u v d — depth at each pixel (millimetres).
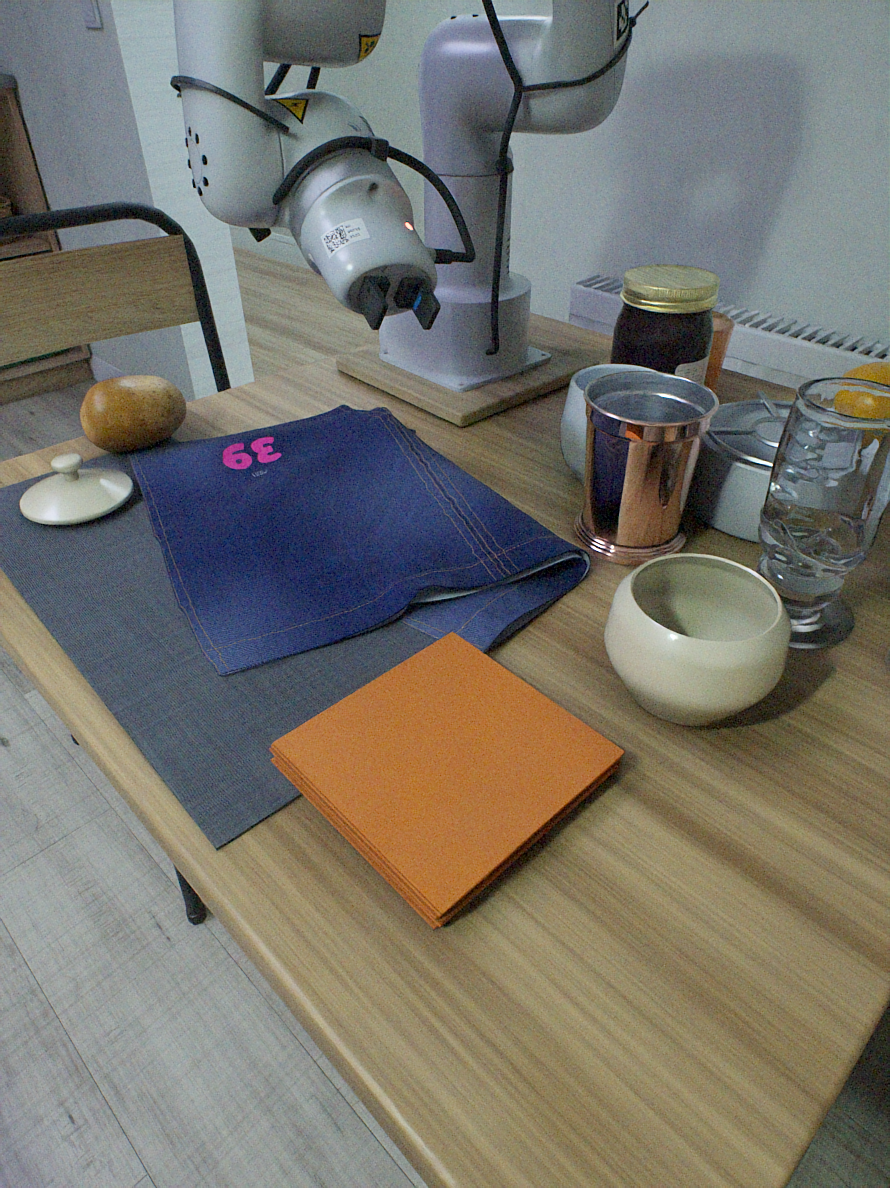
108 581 510
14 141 2289
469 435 684
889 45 779
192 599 489
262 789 373
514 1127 262
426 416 716
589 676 437
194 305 1141
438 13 2725
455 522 535
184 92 468
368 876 337
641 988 298
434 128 646
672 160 982
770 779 378
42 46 1992
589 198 1086
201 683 432
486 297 711
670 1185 248
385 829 337
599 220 1090
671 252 1035
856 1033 285
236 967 1055
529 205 1161
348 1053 281
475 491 555
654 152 994
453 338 720
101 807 1268
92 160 2067
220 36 430
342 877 337
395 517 557
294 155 477
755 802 367
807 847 347
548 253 1174
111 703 420
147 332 2286
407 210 497
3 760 1349
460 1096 269
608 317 1038
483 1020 289
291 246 3888
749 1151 256
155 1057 965
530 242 1189
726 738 399
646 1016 290
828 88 831
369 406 735
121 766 387
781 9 830
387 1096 269
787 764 385
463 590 486
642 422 458
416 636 463
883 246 859
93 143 2023
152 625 473
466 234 532
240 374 2319
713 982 300
